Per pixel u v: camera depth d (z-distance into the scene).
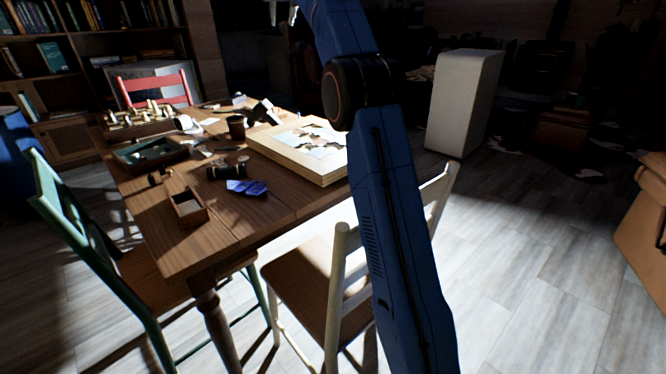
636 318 1.299
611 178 2.324
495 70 2.458
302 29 4.382
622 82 4.174
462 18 5.428
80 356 1.210
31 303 1.438
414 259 0.450
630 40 3.754
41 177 0.724
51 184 0.774
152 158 1.100
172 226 0.761
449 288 1.458
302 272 0.996
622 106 3.890
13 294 1.487
